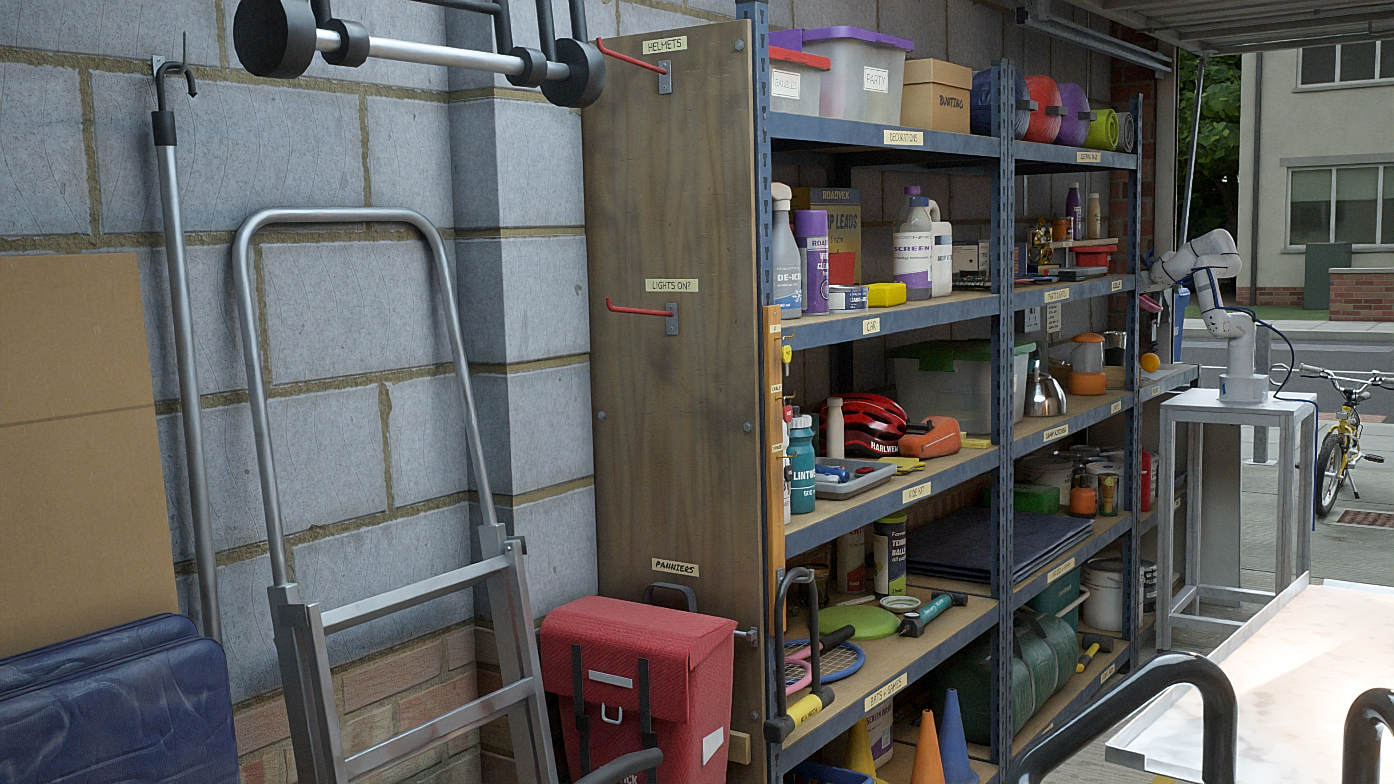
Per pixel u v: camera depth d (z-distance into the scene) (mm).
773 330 2112
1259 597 4394
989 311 2929
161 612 1679
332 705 1764
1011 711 3163
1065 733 1094
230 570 1818
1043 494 3938
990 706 3233
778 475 2148
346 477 1983
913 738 3330
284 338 1876
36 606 1545
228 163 1785
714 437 2169
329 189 1931
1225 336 4098
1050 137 3303
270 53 1328
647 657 2058
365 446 2012
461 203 2131
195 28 1733
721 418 2156
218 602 1754
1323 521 5989
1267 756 1231
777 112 2121
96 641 1555
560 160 2203
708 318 2148
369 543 2028
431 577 2143
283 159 1860
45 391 1560
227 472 1807
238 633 1834
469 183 2116
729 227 2104
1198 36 4735
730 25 2058
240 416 1820
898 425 2936
